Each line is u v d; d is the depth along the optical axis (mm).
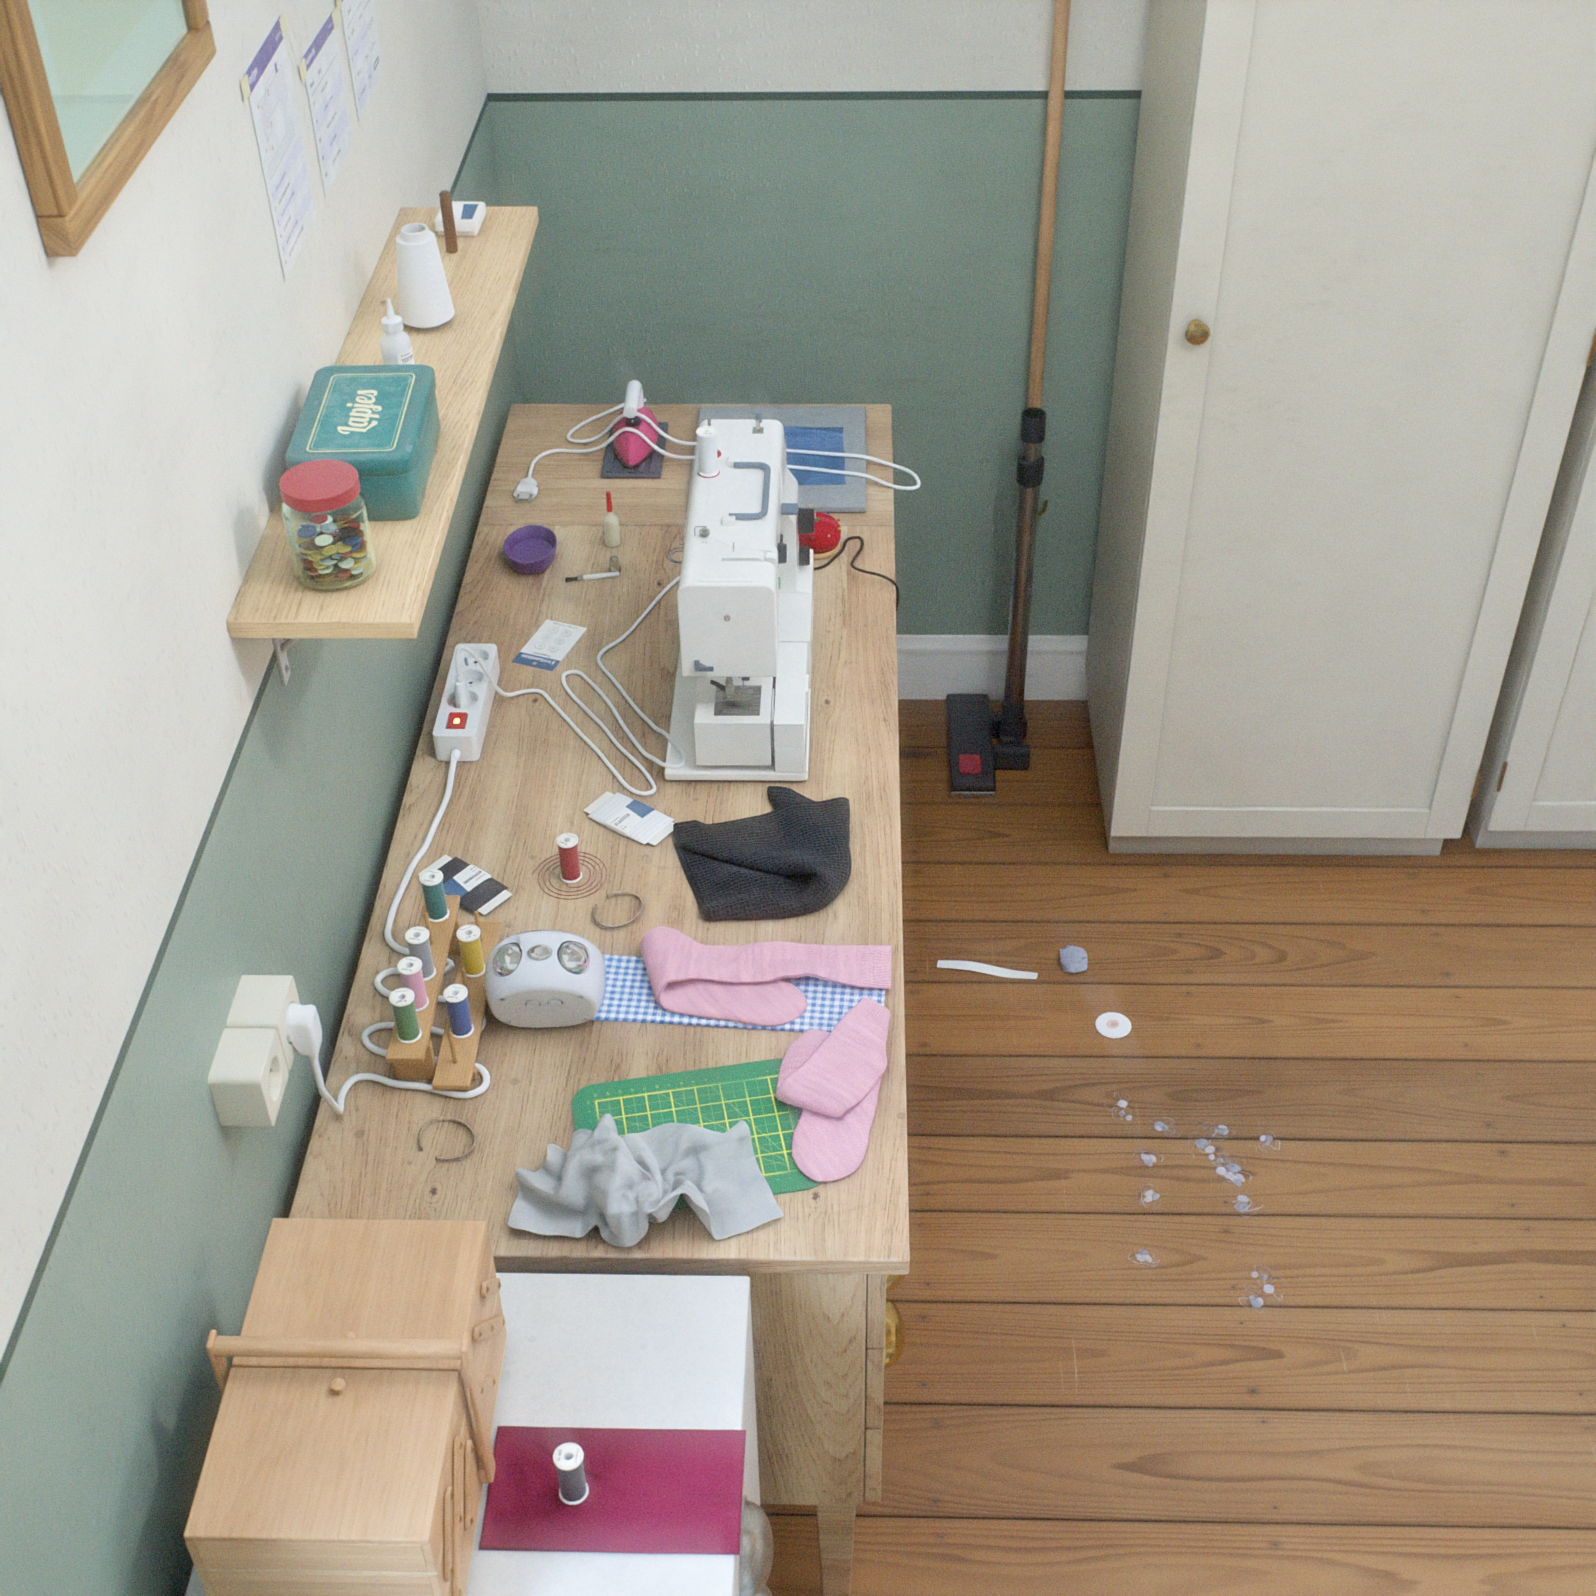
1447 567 3014
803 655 2500
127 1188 1580
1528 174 2618
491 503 2964
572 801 2436
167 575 1663
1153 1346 2695
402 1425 1580
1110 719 3362
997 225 3201
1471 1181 2901
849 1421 2114
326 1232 1726
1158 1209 2870
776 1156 2005
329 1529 1513
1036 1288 2770
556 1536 1693
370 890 2370
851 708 2570
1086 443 3451
